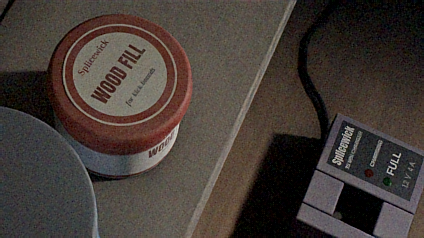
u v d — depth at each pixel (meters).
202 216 1.144
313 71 1.249
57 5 0.744
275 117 1.214
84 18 0.737
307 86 1.238
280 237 1.129
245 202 1.153
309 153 1.186
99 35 0.654
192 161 0.671
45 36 0.729
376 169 1.103
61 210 0.522
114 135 0.613
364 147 1.118
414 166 1.105
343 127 1.132
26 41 0.727
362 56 1.260
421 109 1.217
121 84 0.633
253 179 1.169
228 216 1.144
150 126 0.616
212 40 0.724
